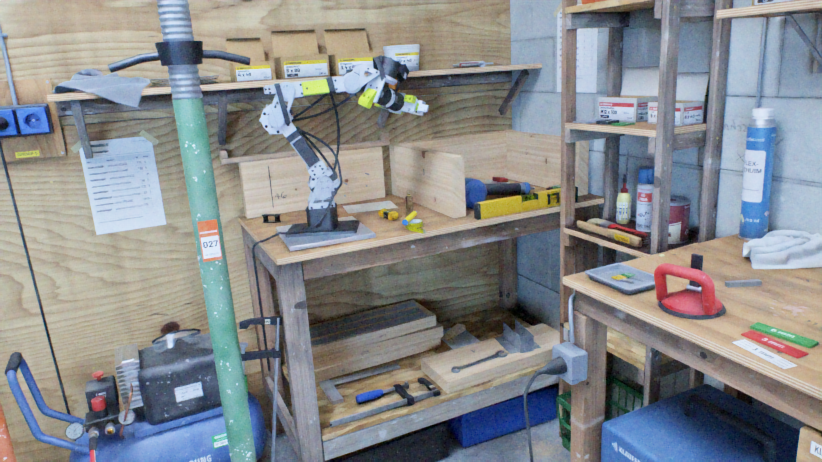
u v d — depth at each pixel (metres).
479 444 2.178
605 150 2.070
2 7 1.702
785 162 1.508
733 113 1.614
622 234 1.753
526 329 2.211
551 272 2.466
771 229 1.571
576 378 1.351
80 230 1.910
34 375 1.942
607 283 1.278
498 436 2.202
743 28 1.549
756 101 1.532
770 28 1.486
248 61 1.264
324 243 1.703
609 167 2.000
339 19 2.126
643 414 1.442
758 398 0.990
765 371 0.935
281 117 1.675
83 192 1.891
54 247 1.888
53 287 1.911
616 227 1.823
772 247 1.351
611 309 1.275
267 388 2.213
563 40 1.823
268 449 2.222
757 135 1.462
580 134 1.887
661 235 1.626
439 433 2.069
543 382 2.178
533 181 2.350
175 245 2.047
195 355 1.822
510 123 2.535
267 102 2.079
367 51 2.142
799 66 1.437
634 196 1.984
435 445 2.072
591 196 2.108
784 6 1.224
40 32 1.754
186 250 2.066
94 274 1.955
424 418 1.977
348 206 2.174
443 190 1.952
